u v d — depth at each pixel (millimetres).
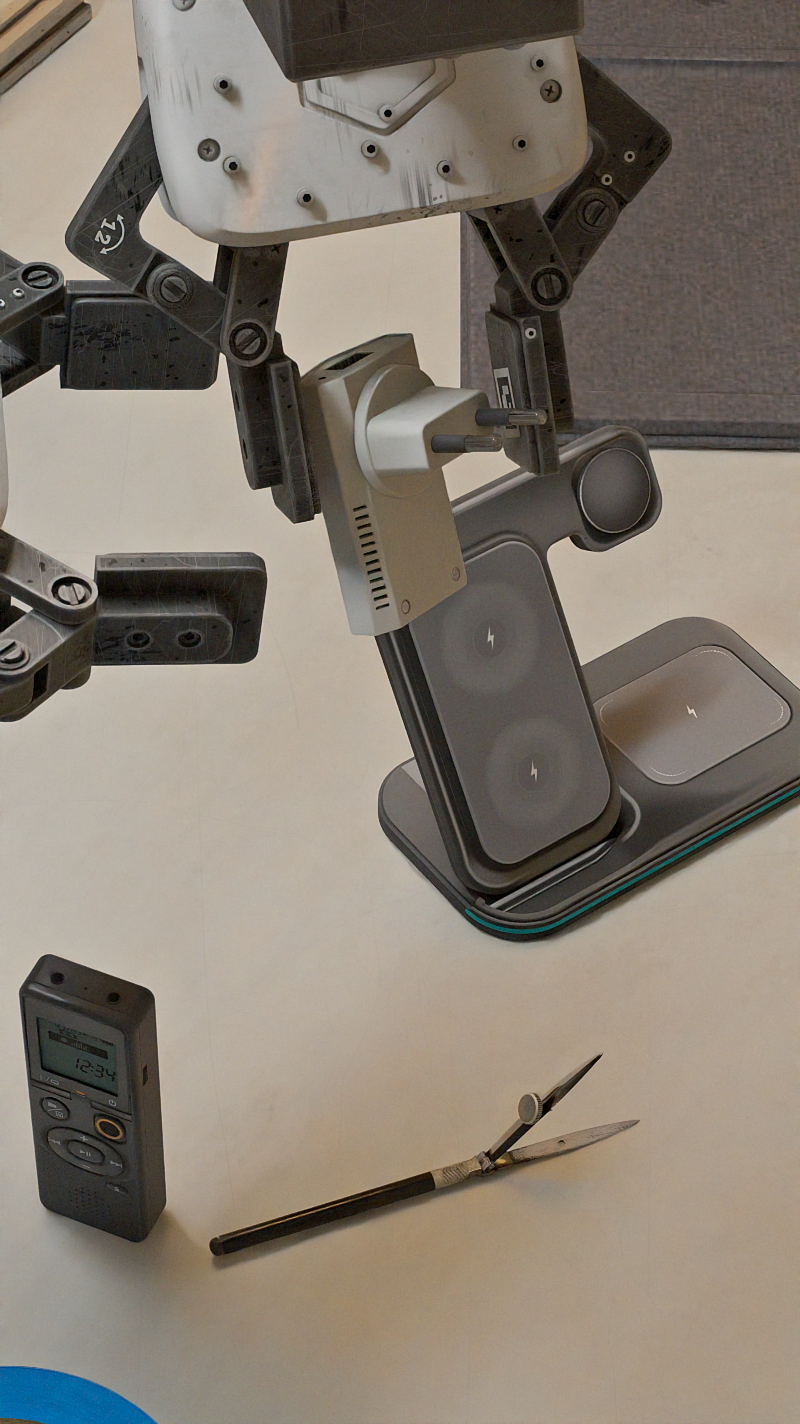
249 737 1219
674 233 1405
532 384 850
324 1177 1089
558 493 1148
